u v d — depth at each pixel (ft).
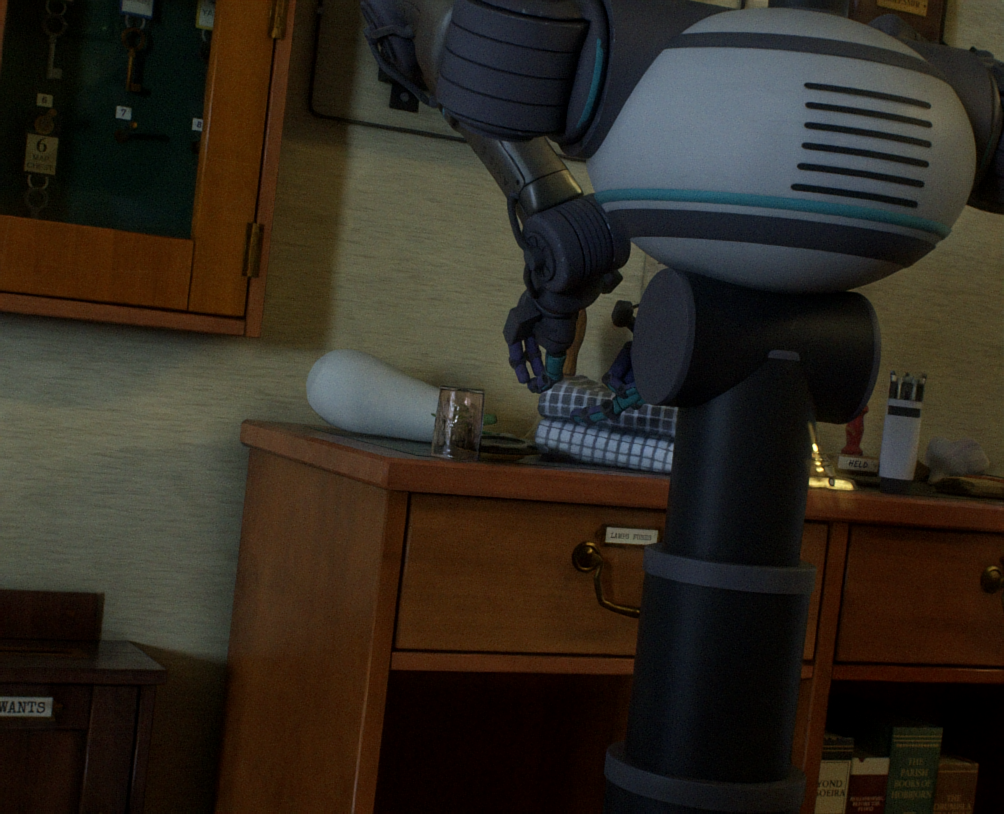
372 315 6.107
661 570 3.919
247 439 5.782
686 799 3.826
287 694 5.387
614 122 3.796
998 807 6.868
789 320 3.879
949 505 5.623
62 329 5.662
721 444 3.878
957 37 7.077
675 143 3.662
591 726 6.489
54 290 5.331
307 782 5.187
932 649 5.703
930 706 7.153
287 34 5.577
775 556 3.892
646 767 3.909
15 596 5.634
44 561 5.694
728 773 3.855
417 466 4.830
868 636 5.590
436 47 3.871
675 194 3.698
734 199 3.638
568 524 5.103
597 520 5.142
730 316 3.835
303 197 5.969
